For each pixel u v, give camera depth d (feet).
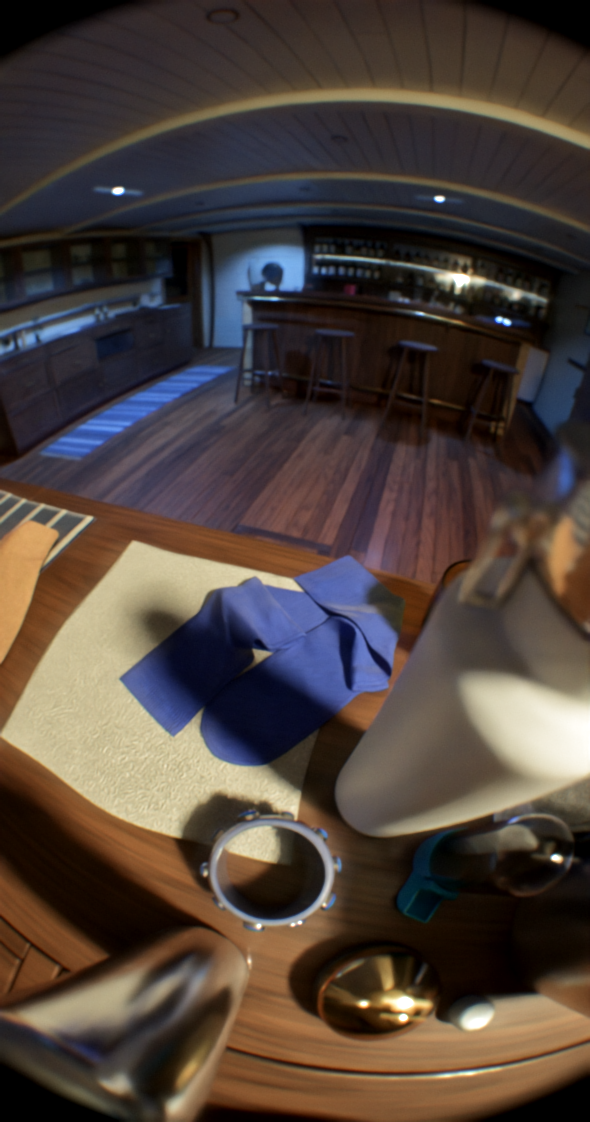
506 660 0.227
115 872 0.556
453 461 8.339
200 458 7.758
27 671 0.924
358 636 1.018
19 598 1.068
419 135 2.582
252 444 8.316
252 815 0.609
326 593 1.224
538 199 3.642
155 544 1.396
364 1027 0.236
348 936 0.491
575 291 8.462
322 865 0.548
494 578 0.286
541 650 0.200
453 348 8.750
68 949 0.355
